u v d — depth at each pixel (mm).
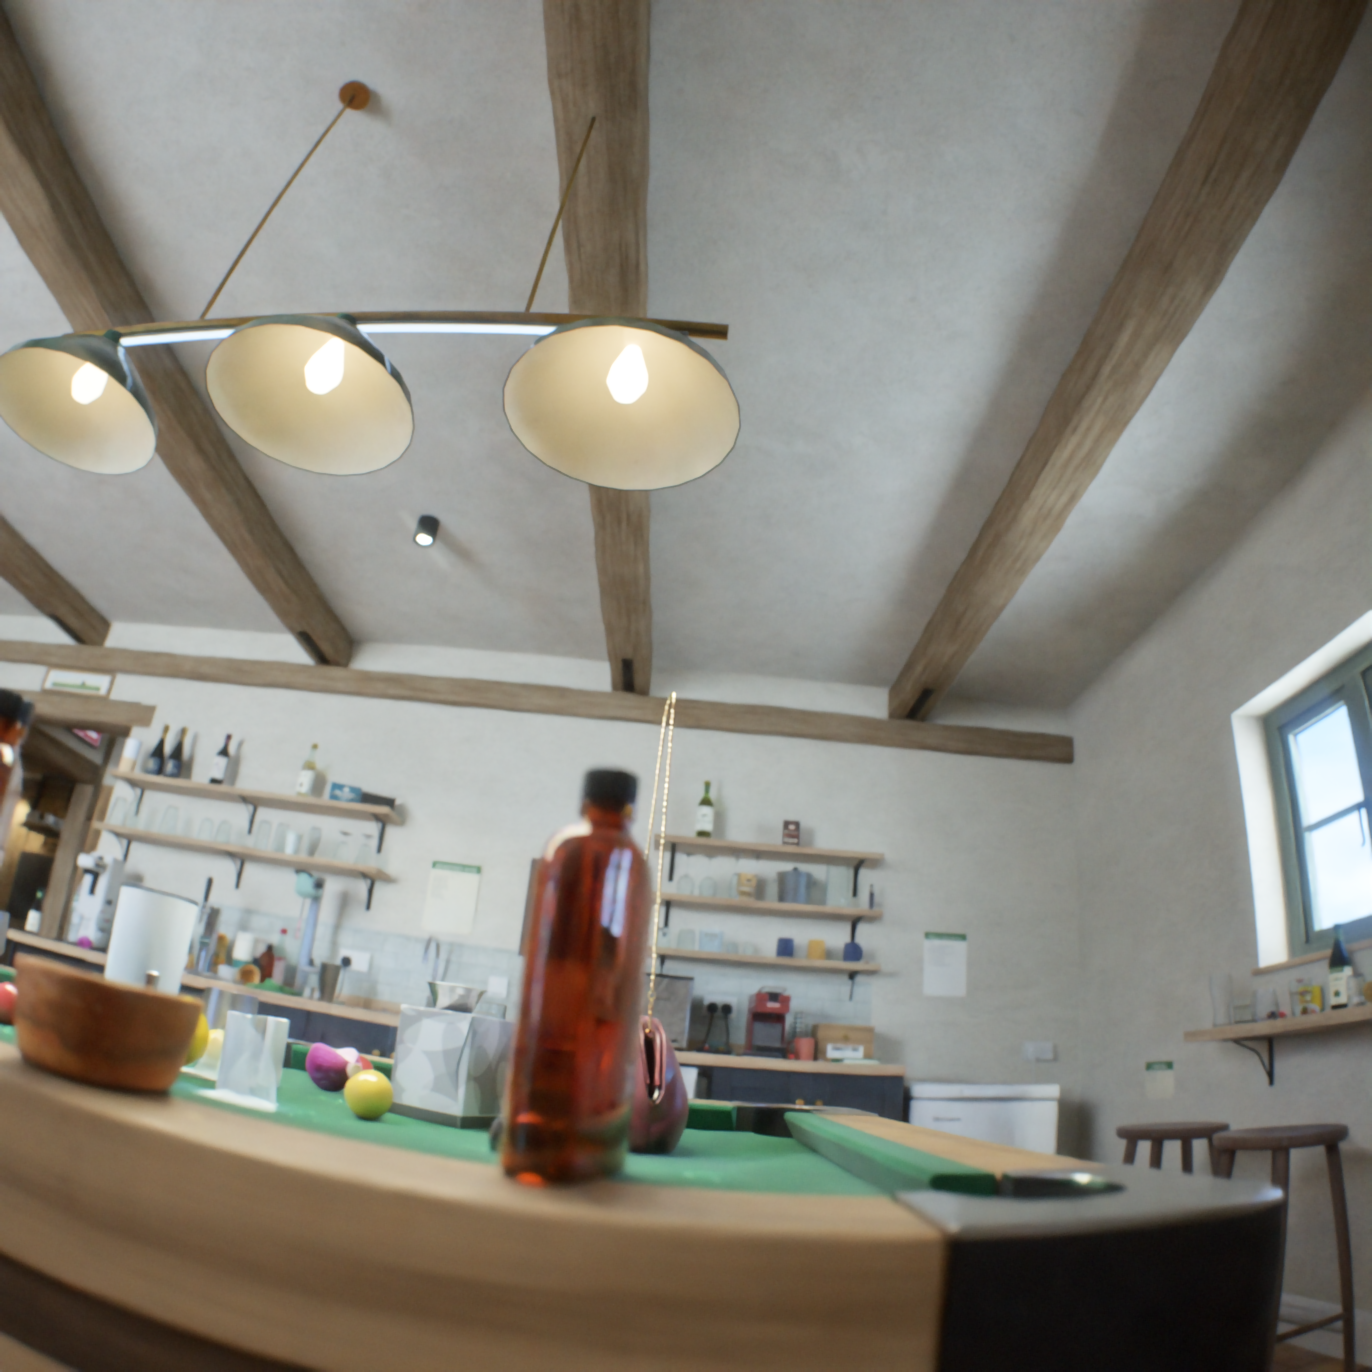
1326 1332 1551
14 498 3111
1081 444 2224
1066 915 3807
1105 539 2884
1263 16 1019
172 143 1616
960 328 2108
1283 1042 2167
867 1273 283
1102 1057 3330
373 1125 723
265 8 1308
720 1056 2958
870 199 1772
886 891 3839
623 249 1796
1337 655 2242
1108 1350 267
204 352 2346
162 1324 284
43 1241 264
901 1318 276
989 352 2171
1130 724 3498
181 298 2124
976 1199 356
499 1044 901
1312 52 1014
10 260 1886
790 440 2628
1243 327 1890
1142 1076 2972
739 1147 950
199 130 1593
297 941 3638
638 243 1783
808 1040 3222
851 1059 3292
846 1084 2945
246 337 1071
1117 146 1505
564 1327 272
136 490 3066
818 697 4211
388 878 3739
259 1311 265
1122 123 1447
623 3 1234
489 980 3593
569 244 1794
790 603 3570
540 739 4078
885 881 3857
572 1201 311
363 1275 275
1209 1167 2391
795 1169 769
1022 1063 3533
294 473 2952
